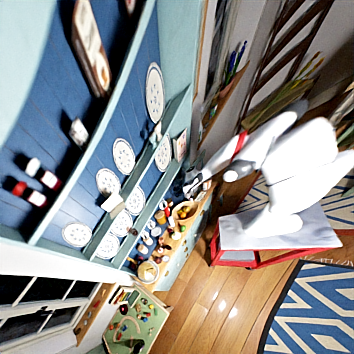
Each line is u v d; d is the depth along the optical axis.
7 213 0.459
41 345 1.016
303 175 0.458
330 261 1.056
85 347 1.317
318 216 0.677
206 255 1.570
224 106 1.373
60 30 0.435
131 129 0.671
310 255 1.108
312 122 0.401
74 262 0.750
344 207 1.145
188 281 1.577
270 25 1.372
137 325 1.246
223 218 0.932
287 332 1.014
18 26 0.286
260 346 1.051
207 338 1.244
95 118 0.540
